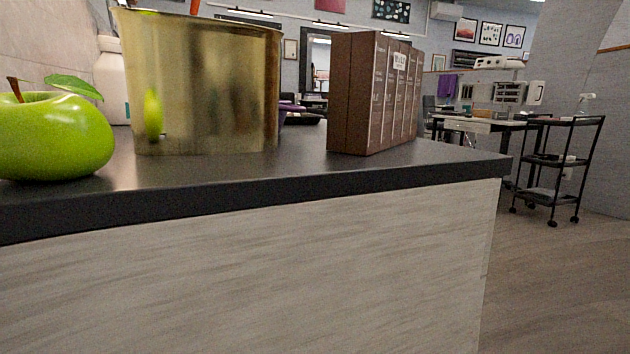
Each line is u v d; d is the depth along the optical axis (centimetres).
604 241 248.4
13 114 23.8
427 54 700.9
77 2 98.4
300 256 34.2
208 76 37.6
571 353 141.6
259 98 41.7
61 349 26.2
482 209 46.8
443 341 48.9
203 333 30.9
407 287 42.9
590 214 301.7
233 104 39.8
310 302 36.0
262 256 32.1
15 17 55.7
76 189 25.3
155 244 27.3
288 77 569.5
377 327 41.8
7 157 24.1
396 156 43.8
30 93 27.4
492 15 764.2
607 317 167.2
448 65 734.9
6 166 24.5
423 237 42.3
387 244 39.6
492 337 141.4
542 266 202.9
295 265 34.1
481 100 356.4
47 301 25.1
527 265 202.4
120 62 61.9
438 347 48.6
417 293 44.0
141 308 27.9
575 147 316.3
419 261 42.9
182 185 27.4
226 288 31.1
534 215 288.9
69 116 25.1
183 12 477.5
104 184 26.7
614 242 248.9
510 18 792.5
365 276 39.0
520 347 138.6
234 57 38.6
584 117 251.7
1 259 23.6
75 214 24.4
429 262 43.9
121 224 25.8
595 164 306.2
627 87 291.7
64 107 25.2
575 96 315.0
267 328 34.1
